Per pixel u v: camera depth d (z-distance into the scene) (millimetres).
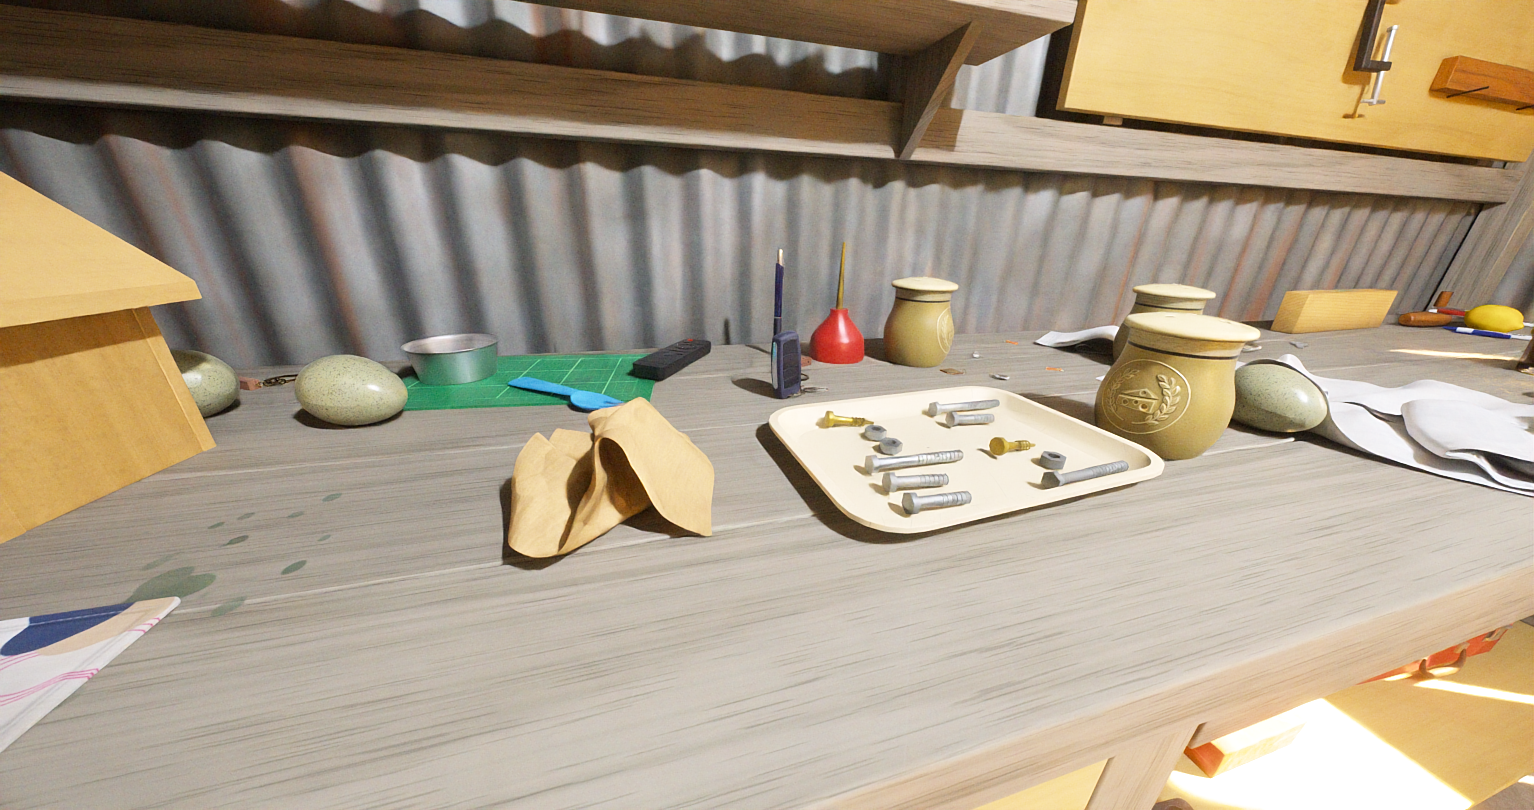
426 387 480
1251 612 223
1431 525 295
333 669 183
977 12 488
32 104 457
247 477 315
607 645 197
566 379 515
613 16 559
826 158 691
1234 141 827
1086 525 286
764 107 598
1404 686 953
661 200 642
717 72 609
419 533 263
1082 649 201
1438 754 828
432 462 340
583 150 592
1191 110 753
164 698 171
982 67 702
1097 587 236
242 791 144
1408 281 1191
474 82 510
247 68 458
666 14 512
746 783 149
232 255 543
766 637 203
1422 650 347
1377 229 1084
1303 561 259
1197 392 346
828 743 162
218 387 389
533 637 200
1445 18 830
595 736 162
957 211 779
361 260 577
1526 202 1099
